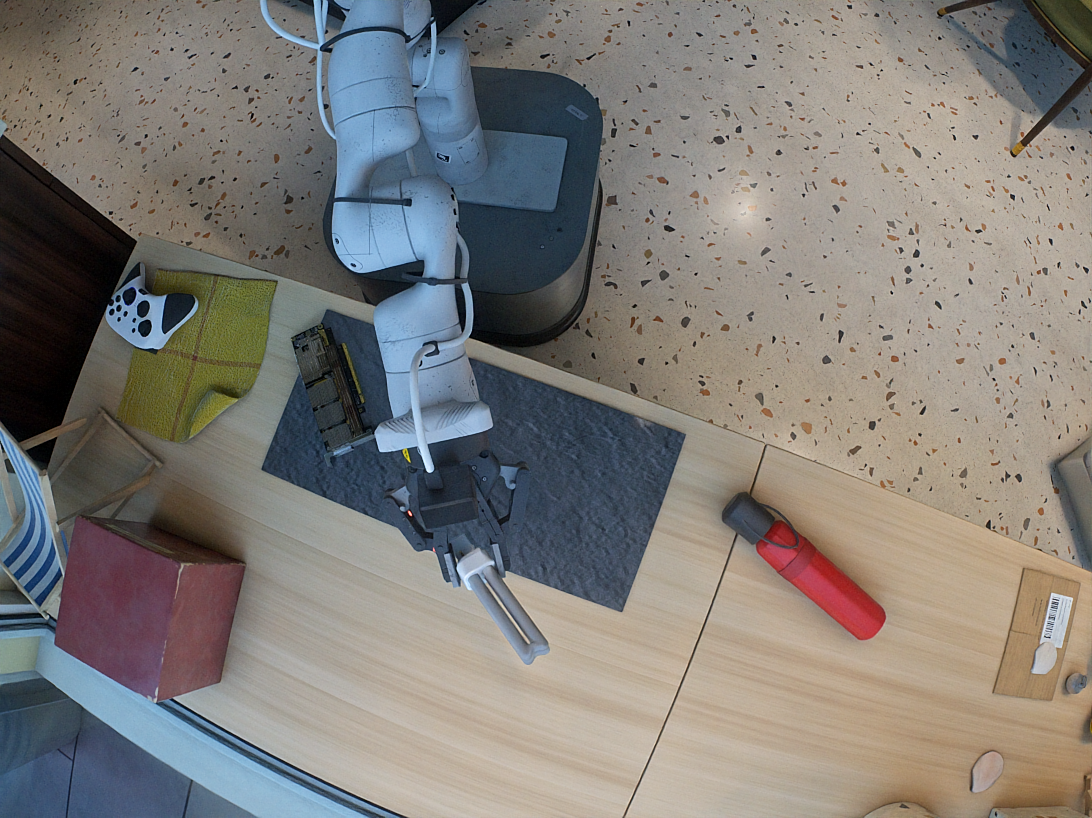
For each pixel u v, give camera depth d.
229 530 0.859
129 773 1.323
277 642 0.833
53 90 1.674
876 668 0.797
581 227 1.173
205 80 1.622
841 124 1.520
